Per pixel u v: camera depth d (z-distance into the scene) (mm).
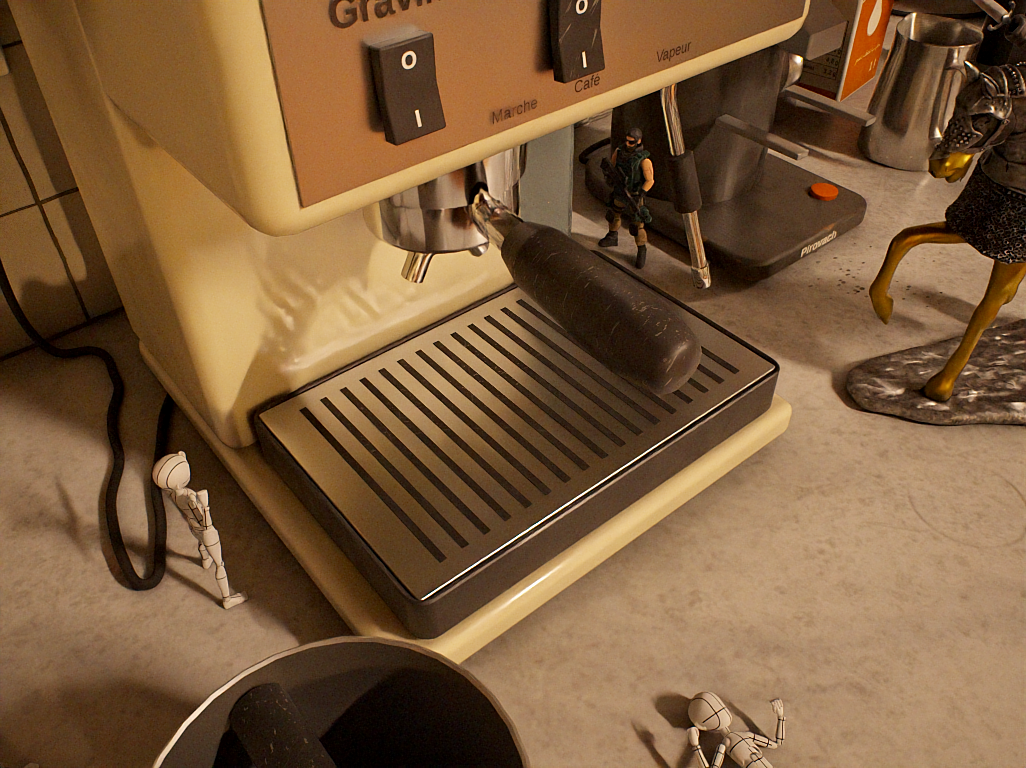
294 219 280
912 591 460
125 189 400
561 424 462
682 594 462
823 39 597
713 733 406
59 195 588
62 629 455
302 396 483
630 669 431
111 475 527
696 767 394
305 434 461
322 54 254
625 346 314
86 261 624
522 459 445
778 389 578
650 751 400
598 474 436
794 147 614
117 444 546
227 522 505
